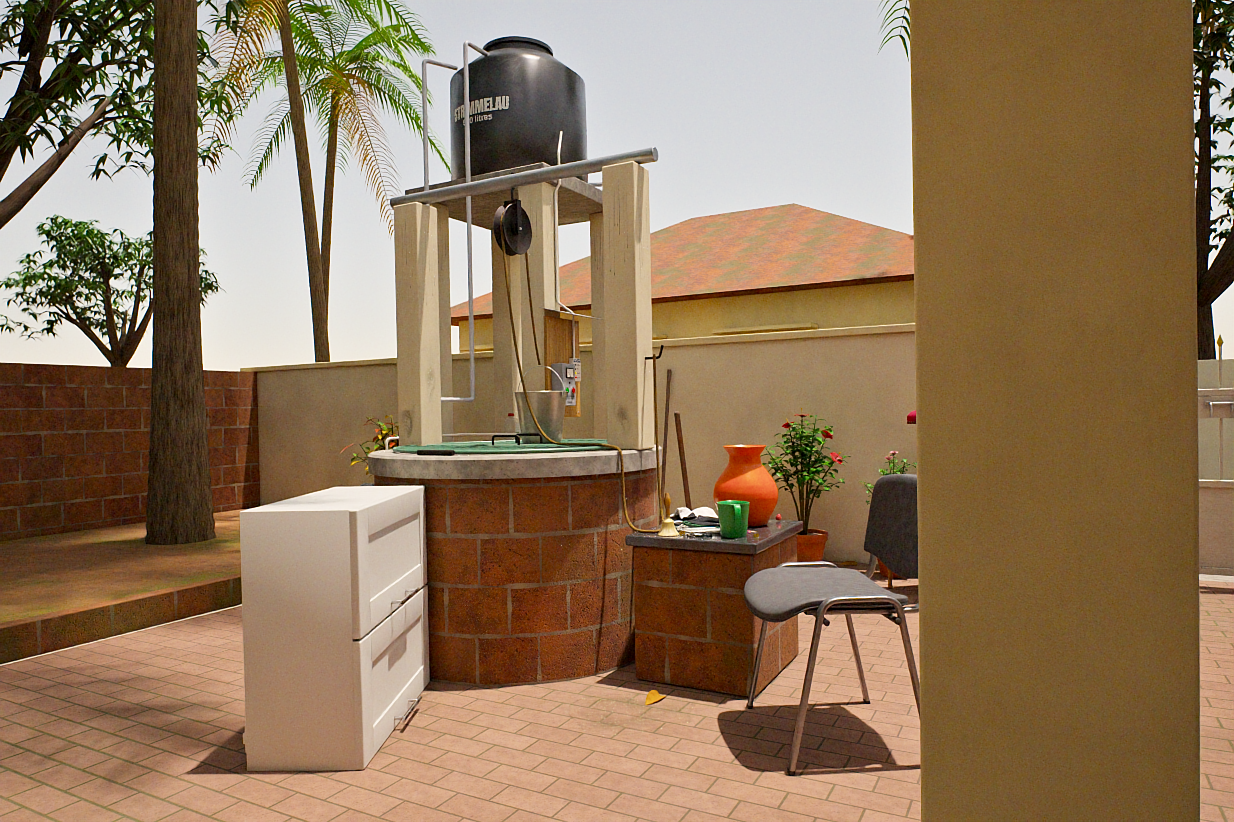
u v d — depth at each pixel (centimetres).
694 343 576.6
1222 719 256.3
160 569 482.0
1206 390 435.4
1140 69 66.4
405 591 277.7
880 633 362.8
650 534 305.6
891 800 208.9
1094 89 68.0
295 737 233.3
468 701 287.5
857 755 236.4
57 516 644.2
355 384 743.7
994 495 72.5
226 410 779.2
